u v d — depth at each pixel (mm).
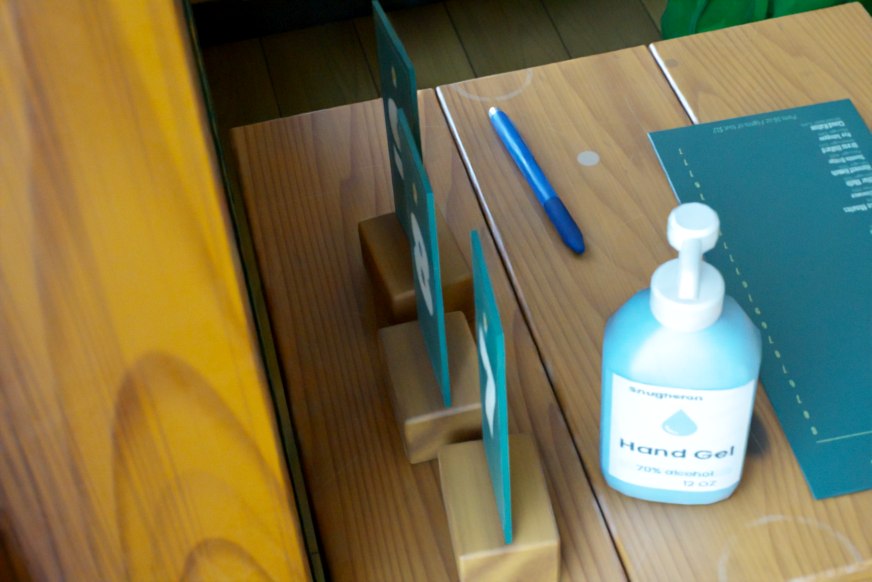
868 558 716
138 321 479
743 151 926
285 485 562
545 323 836
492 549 686
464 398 751
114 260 457
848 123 940
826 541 724
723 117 955
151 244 457
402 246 832
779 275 849
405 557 730
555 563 700
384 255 828
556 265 868
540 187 901
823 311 827
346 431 788
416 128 728
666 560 721
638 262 866
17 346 473
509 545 687
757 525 733
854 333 814
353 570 727
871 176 904
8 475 517
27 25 390
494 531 693
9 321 465
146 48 405
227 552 583
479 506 704
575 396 797
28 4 386
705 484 723
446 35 2690
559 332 831
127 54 405
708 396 672
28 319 466
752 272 852
